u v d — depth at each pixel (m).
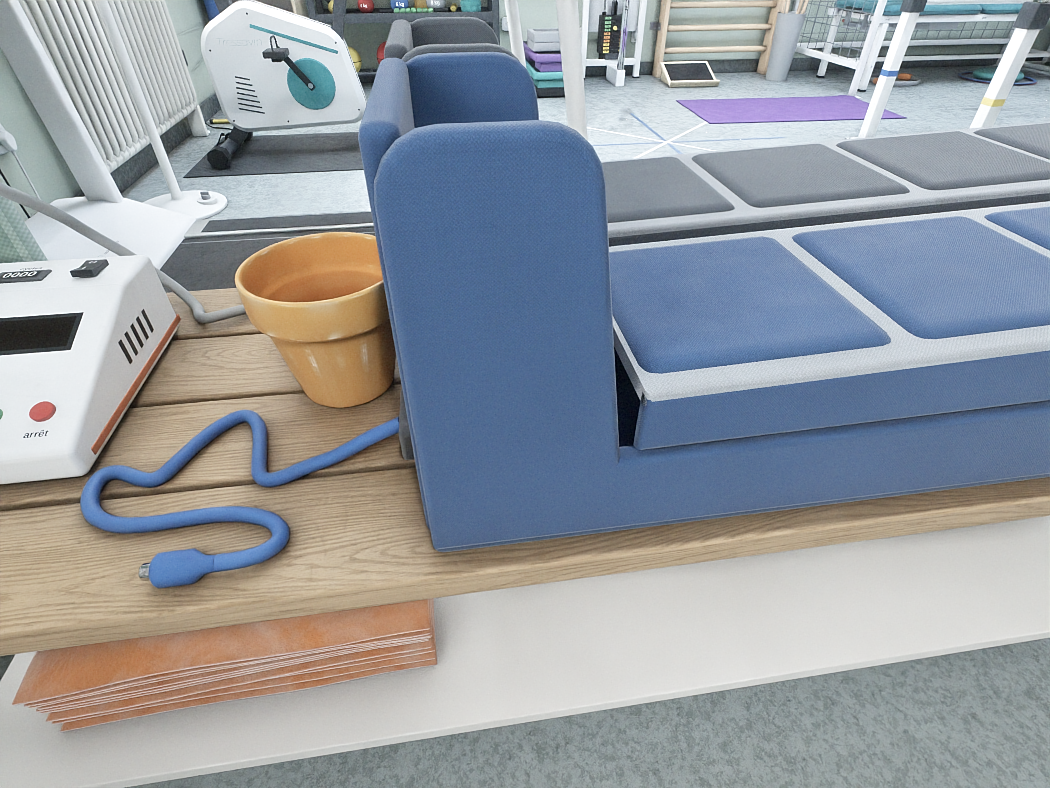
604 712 0.754
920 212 0.554
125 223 1.484
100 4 1.739
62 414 0.459
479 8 3.746
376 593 0.395
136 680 0.583
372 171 0.246
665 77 4.045
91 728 0.620
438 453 0.336
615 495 0.386
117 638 0.383
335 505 0.445
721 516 0.429
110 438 0.505
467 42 0.572
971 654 0.816
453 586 0.404
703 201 0.549
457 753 0.716
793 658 0.681
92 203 1.510
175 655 0.585
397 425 0.448
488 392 0.312
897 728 0.739
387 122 0.239
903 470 0.417
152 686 0.595
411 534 0.423
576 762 0.708
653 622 0.717
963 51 4.626
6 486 0.460
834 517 0.436
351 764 0.707
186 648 0.590
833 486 0.417
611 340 0.304
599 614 0.725
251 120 2.594
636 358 0.361
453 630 0.708
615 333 0.388
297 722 0.625
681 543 0.417
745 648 0.691
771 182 0.582
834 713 0.753
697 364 0.351
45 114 1.391
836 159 0.630
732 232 0.537
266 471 0.461
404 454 0.435
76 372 0.480
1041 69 4.537
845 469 0.406
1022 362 0.364
